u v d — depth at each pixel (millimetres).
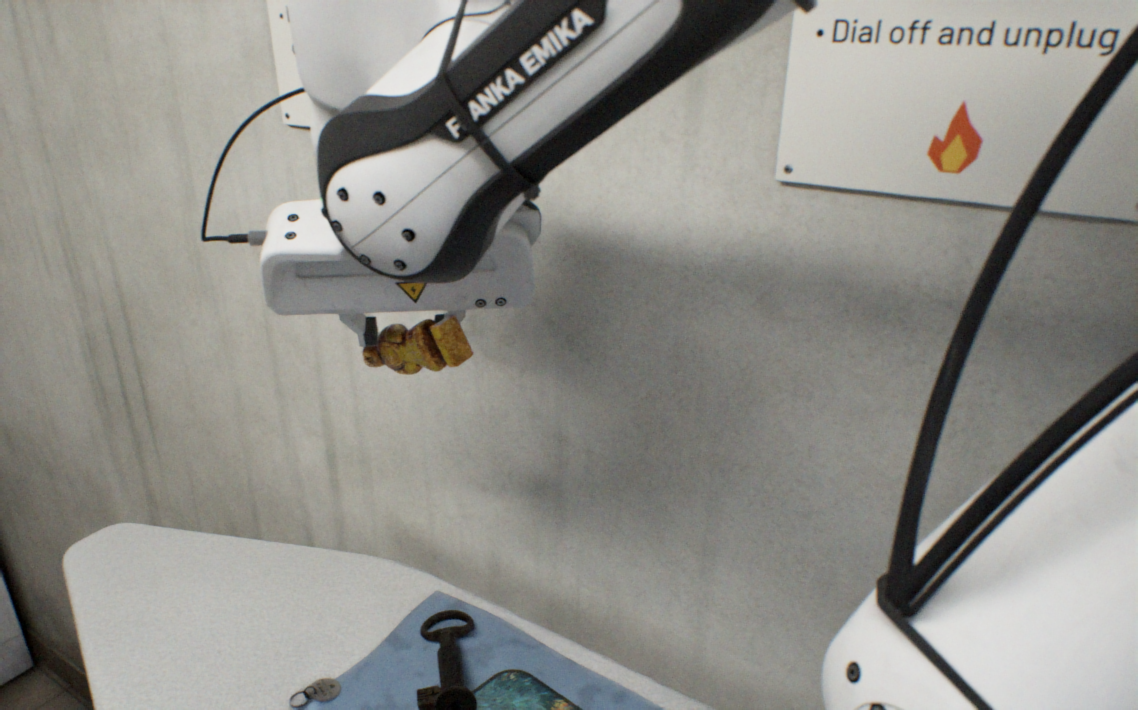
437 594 970
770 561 747
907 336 605
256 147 953
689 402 736
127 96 1065
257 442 1188
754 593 771
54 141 1213
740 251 656
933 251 574
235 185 1001
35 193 1306
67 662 2099
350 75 500
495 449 904
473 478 943
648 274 712
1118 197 498
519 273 650
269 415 1144
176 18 952
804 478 697
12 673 2165
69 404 1526
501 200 408
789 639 767
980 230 552
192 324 1174
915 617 338
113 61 1055
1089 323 536
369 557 1036
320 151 447
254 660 900
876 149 566
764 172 622
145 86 1034
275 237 634
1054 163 297
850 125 570
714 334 697
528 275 653
